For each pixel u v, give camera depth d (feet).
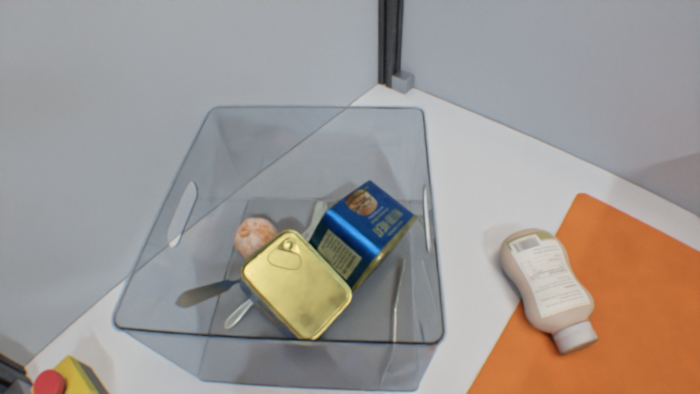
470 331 1.649
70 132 1.292
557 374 1.505
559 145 2.390
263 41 1.837
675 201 2.090
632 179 2.198
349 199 1.498
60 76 1.170
